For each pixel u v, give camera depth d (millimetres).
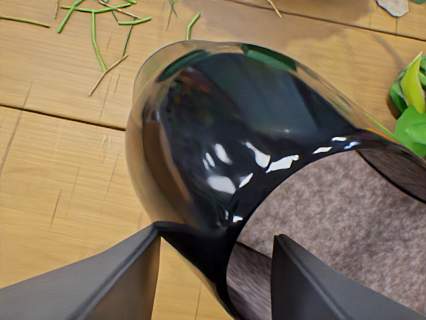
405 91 318
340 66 341
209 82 85
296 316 75
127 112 313
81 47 327
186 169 76
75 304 52
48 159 297
